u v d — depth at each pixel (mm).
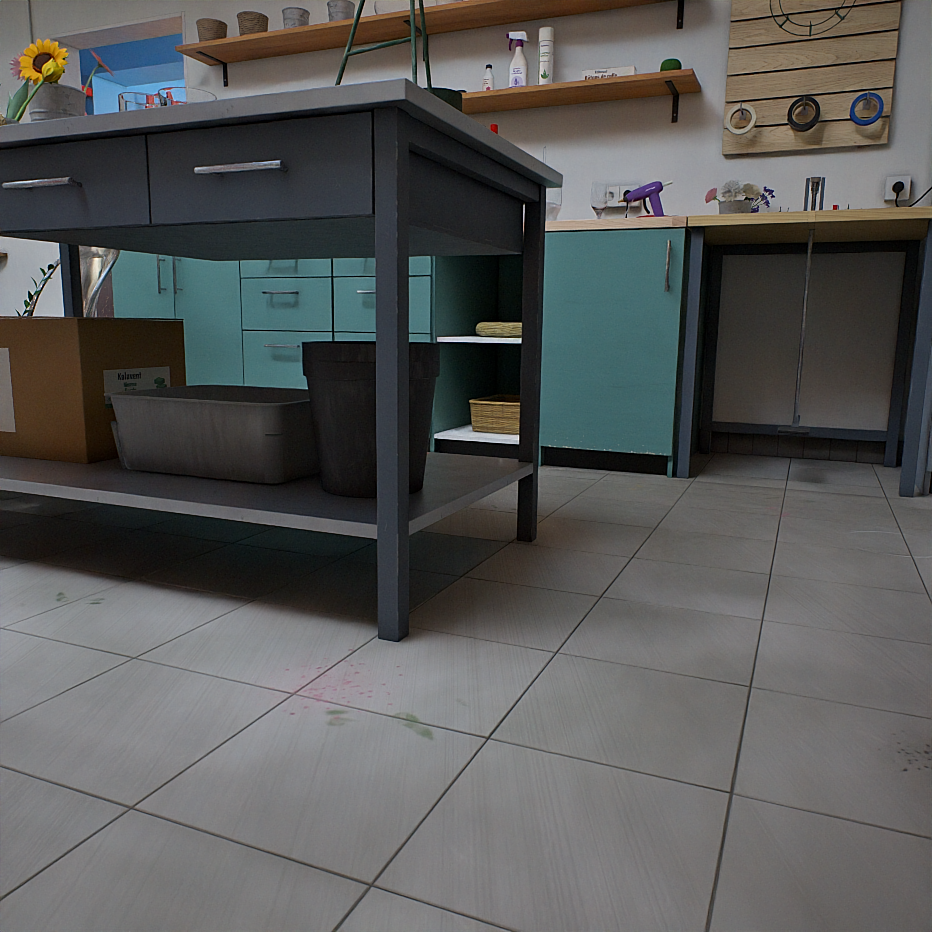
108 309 5196
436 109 1251
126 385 1940
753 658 1302
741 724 1084
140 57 7357
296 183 1284
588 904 742
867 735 1059
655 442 2842
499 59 3563
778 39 3098
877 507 2426
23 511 2230
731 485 2737
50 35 4535
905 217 2435
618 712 1113
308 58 3929
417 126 1271
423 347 1492
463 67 3632
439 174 1440
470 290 3422
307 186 1277
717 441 3444
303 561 1798
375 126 1215
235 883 764
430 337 3126
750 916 730
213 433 1654
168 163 1376
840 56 3026
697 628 1429
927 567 1816
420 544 1950
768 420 3357
